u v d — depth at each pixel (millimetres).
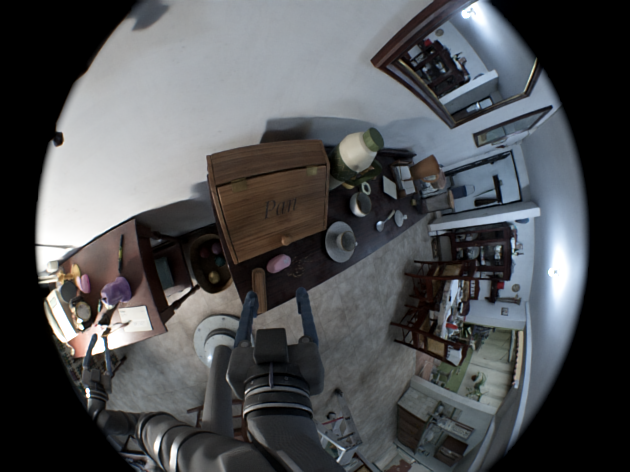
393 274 2013
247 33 101
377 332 1816
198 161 333
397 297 2042
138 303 315
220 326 1007
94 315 175
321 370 118
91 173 92
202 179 429
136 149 160
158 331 341
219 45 101
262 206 344
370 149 334
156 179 282
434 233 2551
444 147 917
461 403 1118
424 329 1658
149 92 94
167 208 462
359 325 1676
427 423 1286
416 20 81
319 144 380
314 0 74
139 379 538
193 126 218
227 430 310
